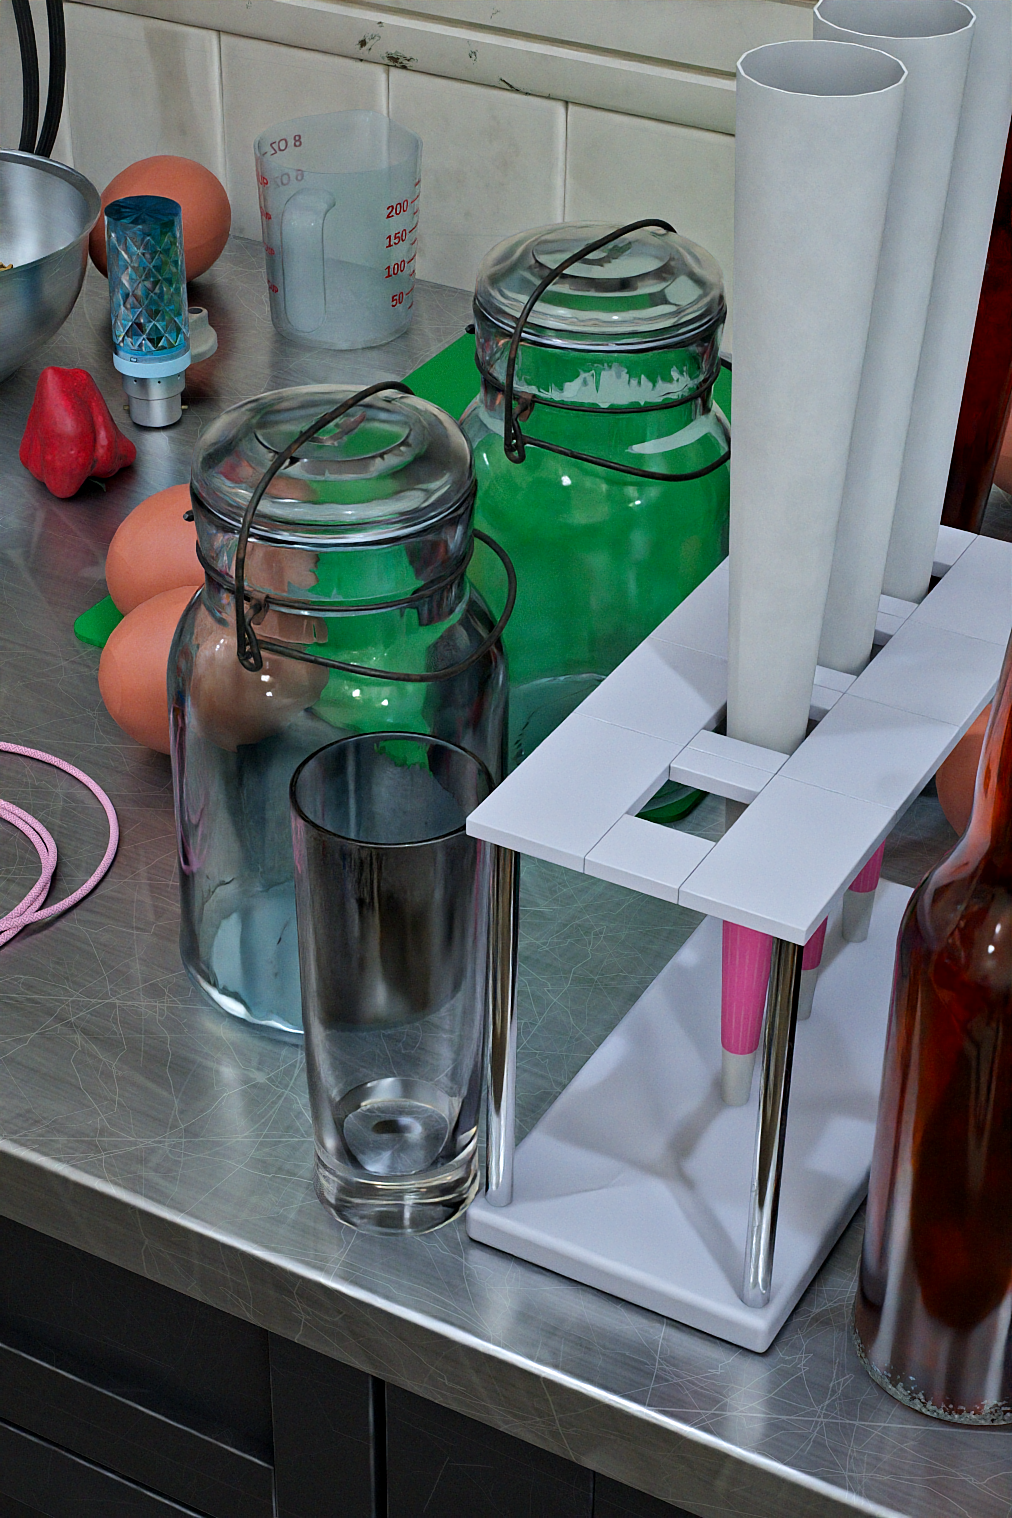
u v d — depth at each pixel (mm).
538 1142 743
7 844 879
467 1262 720
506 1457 778
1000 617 733
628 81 1163
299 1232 729
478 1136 762
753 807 655
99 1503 900
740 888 627
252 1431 849
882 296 649
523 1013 809
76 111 1328
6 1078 781
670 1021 788
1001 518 1076
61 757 923
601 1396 682
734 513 650
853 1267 720
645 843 642
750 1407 678
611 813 652
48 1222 764
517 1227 715
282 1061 789
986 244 690
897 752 676
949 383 708
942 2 637
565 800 656
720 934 823
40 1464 906
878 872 807
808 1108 756
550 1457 768
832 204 593
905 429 678
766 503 640
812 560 650
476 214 1240
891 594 745
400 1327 707
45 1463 904
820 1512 661
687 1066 771
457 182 1237
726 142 1158
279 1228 730
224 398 1159
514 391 823
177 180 1221
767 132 588
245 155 1289
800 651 665
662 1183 729
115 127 1320
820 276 603
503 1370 695
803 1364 691
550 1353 693
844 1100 759
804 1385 685
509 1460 778
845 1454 666
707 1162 737
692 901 627
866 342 656
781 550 646
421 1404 785
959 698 698
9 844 879
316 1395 809
